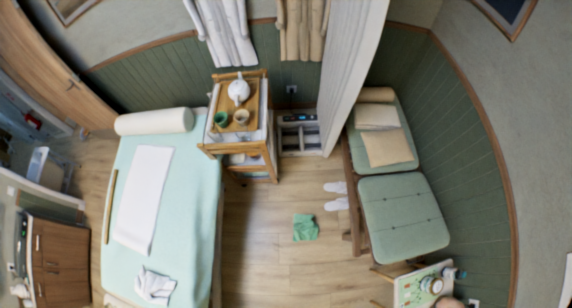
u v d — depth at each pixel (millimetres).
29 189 768
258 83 983
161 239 794
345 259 1211
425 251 721
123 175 967
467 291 507
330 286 1132
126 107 1628
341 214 1363
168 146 1018
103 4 646
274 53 1206
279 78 1431
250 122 899
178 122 939
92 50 919
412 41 1002
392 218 892
